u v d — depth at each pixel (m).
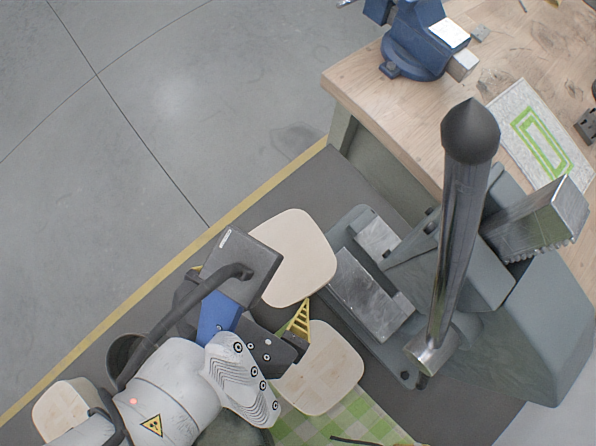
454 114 0.075
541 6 0.723
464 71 0.511
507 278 0.182
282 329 0.488
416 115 0.572
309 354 0.423
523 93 0.606
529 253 0.161
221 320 0.237
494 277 0.182
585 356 0.192
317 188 0.548
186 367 0.236
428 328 0.195
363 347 0.487
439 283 0.139
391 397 0.468
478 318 0.217
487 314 0.205
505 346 0.208
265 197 0.540
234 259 0.221
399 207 0.868
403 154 0.563
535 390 0.203
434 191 0.560
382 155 0.765
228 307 0.226
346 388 0.413
